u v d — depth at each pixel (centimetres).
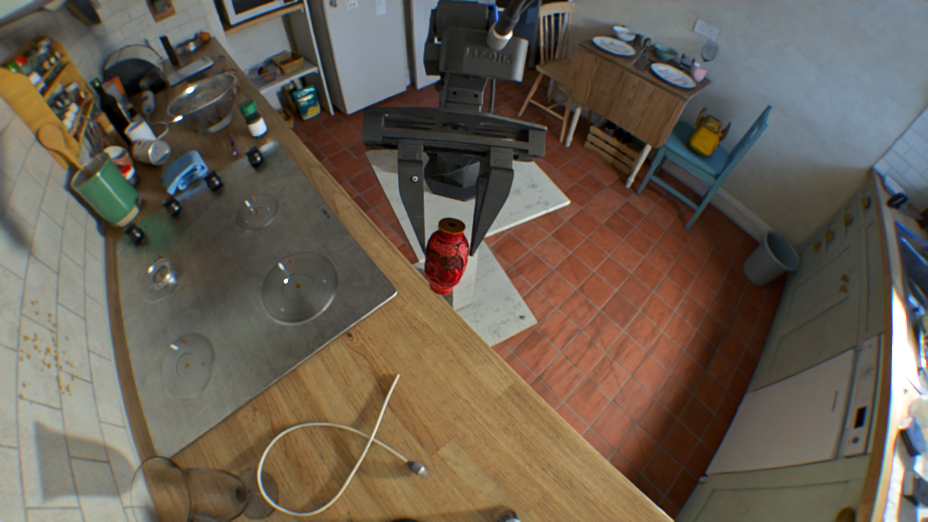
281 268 55.2
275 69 206.8
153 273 52.7
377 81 228.4
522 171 91.9
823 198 136.1
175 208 61.8
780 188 157.4
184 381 42.3
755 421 96.8
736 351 141.9
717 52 146.1
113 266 54.1
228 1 136.1
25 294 26.8
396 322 52.3
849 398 59.7
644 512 36.2
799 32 103.5
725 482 84.9
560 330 148.4
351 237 60.6
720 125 152.9
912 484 27.9
